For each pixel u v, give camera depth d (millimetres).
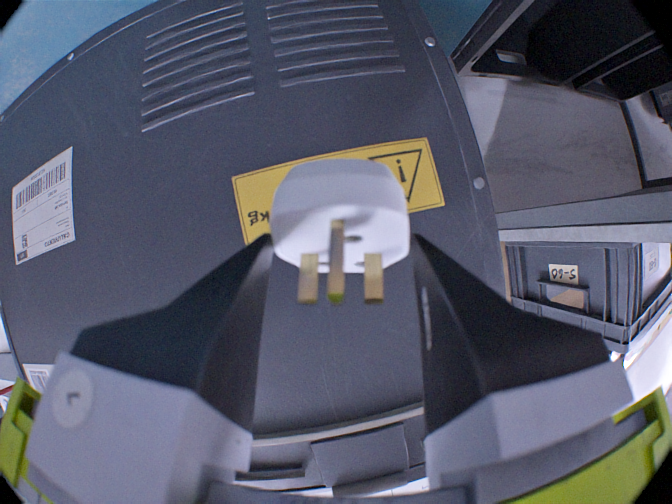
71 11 89
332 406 147
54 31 94
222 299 60
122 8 120
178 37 134
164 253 140
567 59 429
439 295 63
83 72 130
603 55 309
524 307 454
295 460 148
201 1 133
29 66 105
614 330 236
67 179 134
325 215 73
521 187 575
